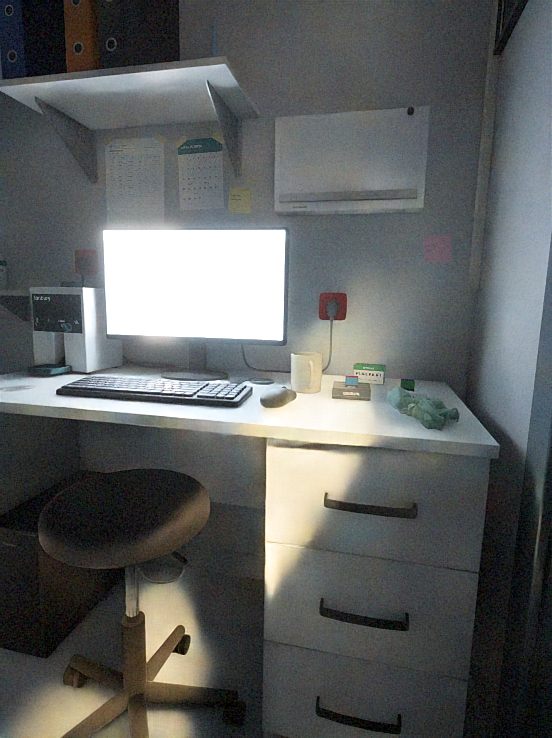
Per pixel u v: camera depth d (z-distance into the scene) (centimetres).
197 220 135.0
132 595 89.4
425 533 76.8
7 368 159.4
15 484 122.1
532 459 67.0
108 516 79.5
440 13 112.3
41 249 148.9
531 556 65.3
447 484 74.7
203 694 95.1
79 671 103.2
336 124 116.1
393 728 80.6
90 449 147.4
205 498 88.7
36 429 128.7
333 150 117.3
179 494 88.9
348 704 85.4
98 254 144.3
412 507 76.7
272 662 87.8
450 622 78.2
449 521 75.5
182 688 95.2
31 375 120.2
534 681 66.1
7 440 118.5
